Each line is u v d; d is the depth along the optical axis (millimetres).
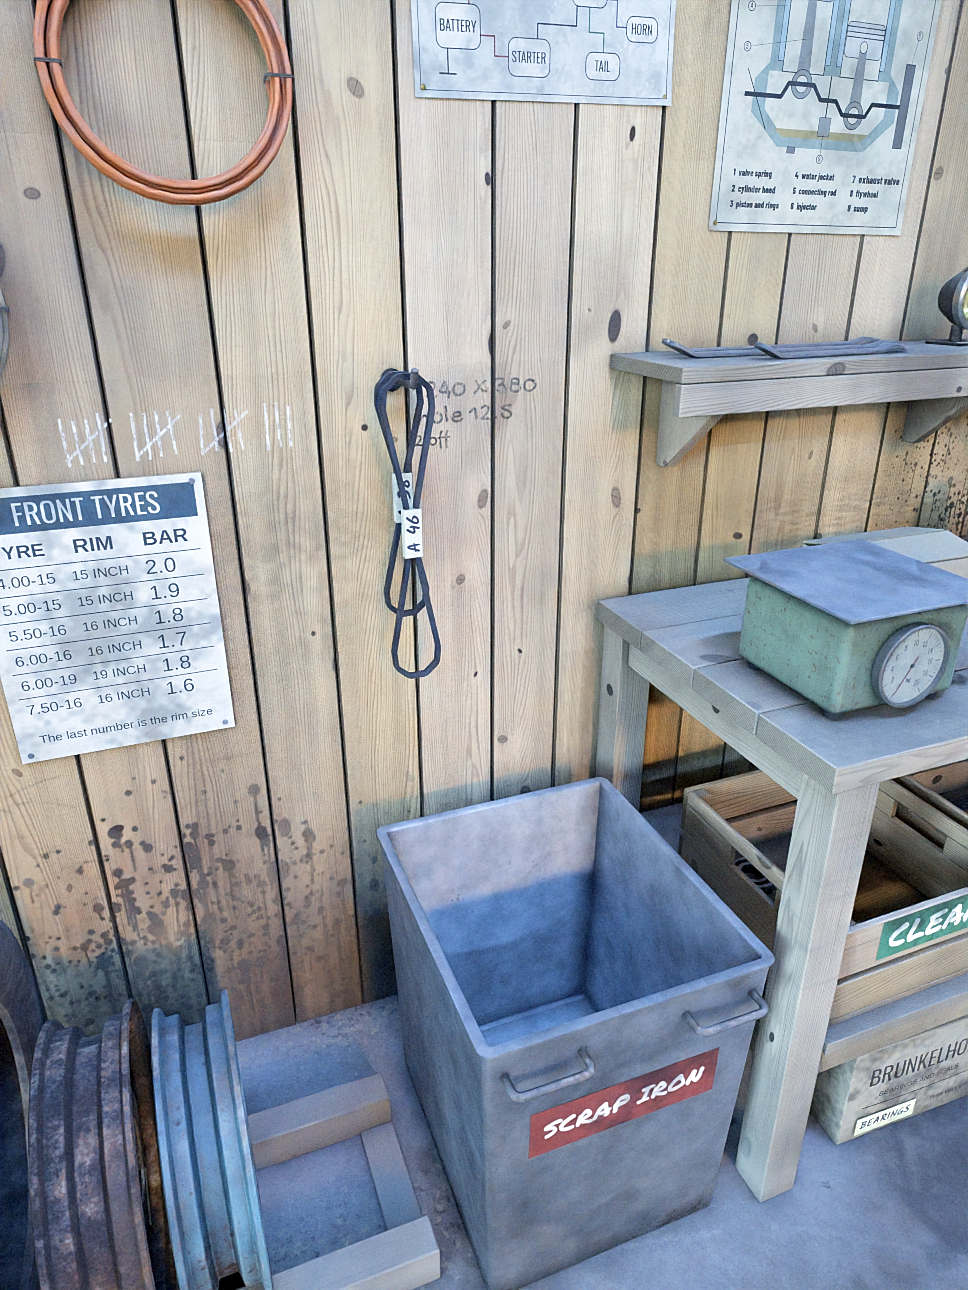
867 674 1178
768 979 1326
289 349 1290
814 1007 1284
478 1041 1086
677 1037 1201
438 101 1239
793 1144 1412
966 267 1548
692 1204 1413
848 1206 1440
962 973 1456
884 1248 1379
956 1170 1497
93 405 1223
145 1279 1052
